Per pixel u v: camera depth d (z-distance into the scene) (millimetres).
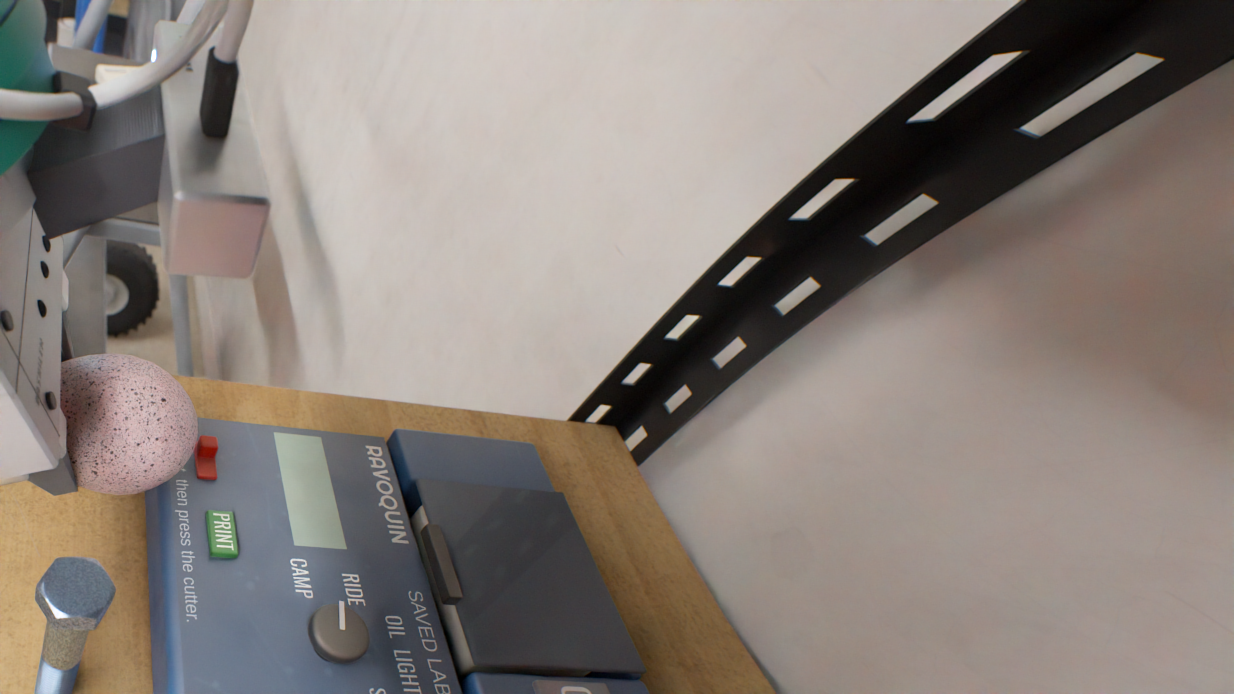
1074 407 380
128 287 1714
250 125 213
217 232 200
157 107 219
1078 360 382
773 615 457
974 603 392
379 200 1004
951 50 441
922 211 428
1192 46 369
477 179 785
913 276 424
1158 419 368
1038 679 380
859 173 410
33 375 236
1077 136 378
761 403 474
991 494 391
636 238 576
